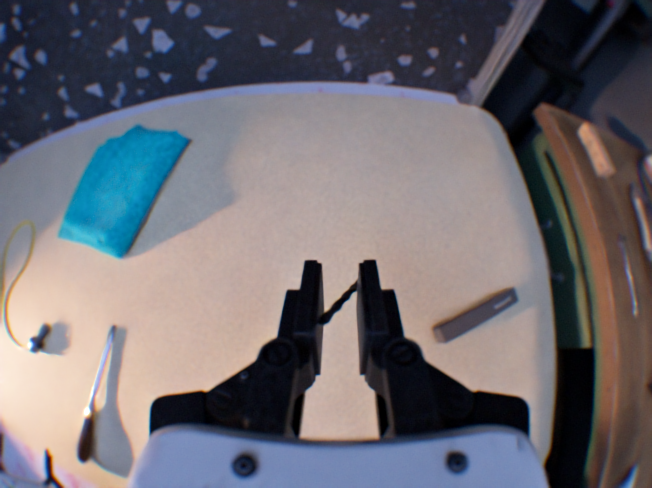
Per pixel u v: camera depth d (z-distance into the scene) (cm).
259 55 40.7
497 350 33.3
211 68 41.7
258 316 33.9
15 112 30.7
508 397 6.1
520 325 34.4
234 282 35.1
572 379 85.5
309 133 43.3
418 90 49.3
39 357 27.8
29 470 17.7
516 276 36.9
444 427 6.3
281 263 36.3
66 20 19.6
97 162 38.4
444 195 40.8
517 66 91.5
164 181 38.7
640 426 18.5
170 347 31.7
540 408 29.8
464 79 45.1
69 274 33.5
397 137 44.1
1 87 21.9
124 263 34.9
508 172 43.6
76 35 23.7
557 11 53.9
